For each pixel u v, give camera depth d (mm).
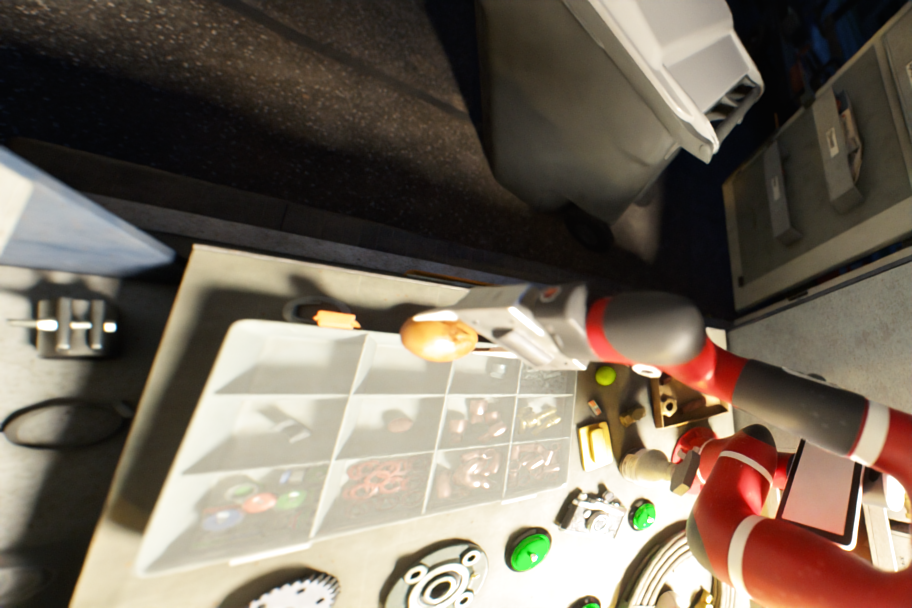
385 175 1029
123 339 382
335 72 993
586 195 1178
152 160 727
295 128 903
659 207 1982
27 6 659
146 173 503
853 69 1155
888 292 667
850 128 1056
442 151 1164
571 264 1451
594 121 903
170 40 780
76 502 344
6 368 334
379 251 629
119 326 382
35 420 338
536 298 291
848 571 282
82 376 361
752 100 1124
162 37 772
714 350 403
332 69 989
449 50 1258
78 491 346
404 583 418
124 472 310
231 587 338
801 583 304
